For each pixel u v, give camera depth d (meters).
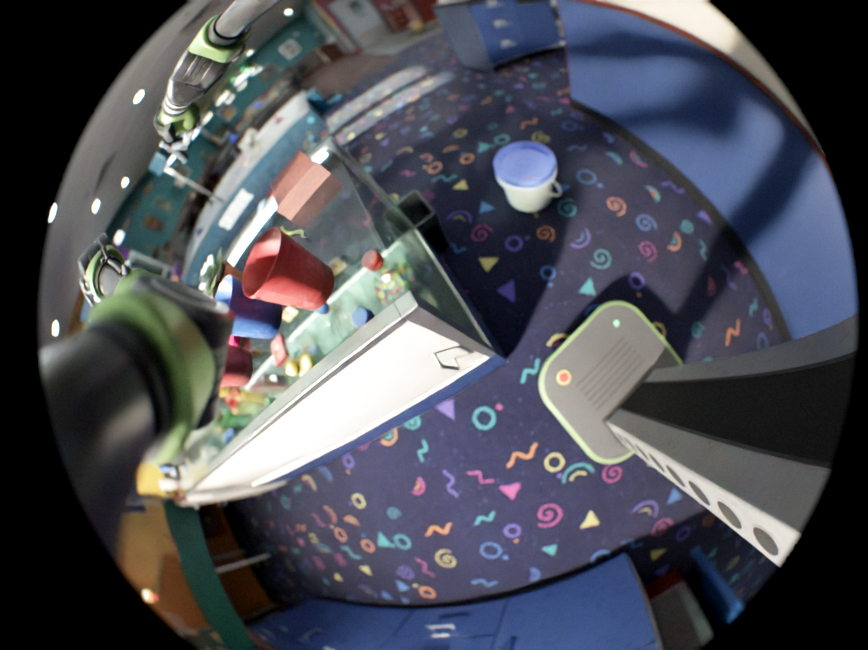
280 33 3.442
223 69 0.112
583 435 0.718
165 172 3.150
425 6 2.386
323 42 4.195
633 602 0.299
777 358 0.128
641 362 0.695
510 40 1.318
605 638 0.205
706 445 0.198
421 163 1.618
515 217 1.262
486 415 1.098
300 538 1.304
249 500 1.609
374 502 1.180
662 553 0.564
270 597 1.294
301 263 0.266
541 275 1.148
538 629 0.410
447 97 1.778
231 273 0.391
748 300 0.671
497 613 0.614
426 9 2.471
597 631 0.259
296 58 4.940
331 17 2.636
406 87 2.125
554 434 0.972
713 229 0.814
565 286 1.096
